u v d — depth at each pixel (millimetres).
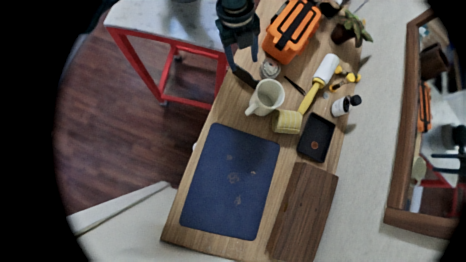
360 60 721
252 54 453
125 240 381
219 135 517
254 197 523
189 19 545
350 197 516
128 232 423
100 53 1220
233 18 296
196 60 1429
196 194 481
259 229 520
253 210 518
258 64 585
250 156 535
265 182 538
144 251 374
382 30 640
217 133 517
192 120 1365
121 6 487
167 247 435
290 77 612
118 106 1226
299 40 536
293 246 479
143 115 1270
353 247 436
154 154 1261
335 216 542
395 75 513
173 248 442
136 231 447
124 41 575
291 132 538
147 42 1334
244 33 332
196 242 469
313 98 628
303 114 609
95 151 1146
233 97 548
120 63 1260
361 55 726
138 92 1277
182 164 1307
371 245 393
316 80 593
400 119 449
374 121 537
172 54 1182
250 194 521
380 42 631
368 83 625
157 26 514
